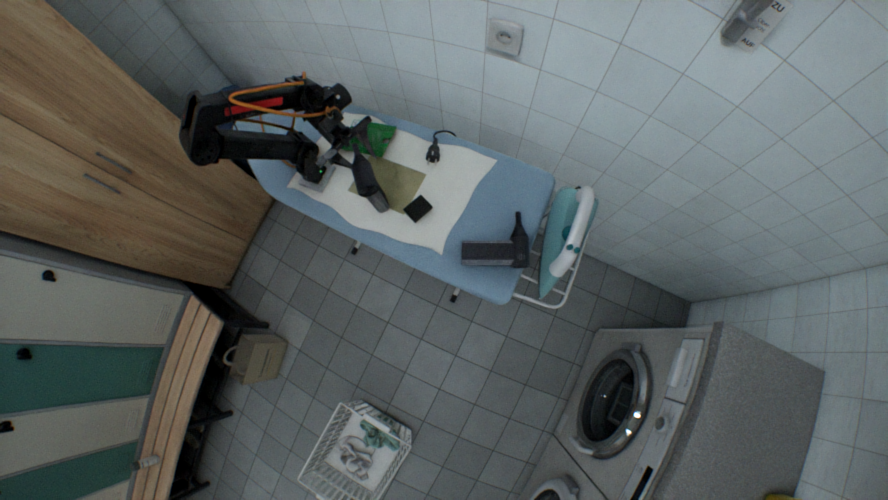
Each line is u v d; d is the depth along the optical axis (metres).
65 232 0.513
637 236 1.123
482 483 1.207
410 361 1.416
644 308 1.455
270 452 1.243
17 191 0.331
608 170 0.857
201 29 0.911
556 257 0.616
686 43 0.388
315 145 0.633
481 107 0.864
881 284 0.377
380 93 1.002
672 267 1.200
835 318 0.514
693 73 0.432
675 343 0.759
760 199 0.579
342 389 1.371
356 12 0.657
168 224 0.980
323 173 0.724
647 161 0.730
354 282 1.545
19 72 0.249
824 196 0.417
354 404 1.221
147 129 0.732
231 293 1.533
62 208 0.487
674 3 0.335
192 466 1.073
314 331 1.466
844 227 0.424
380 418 1.234
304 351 1.432
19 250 0.342
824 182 0.393
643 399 0.745
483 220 0.700
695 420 0.506
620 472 0.665
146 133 0.735
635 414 0.730
